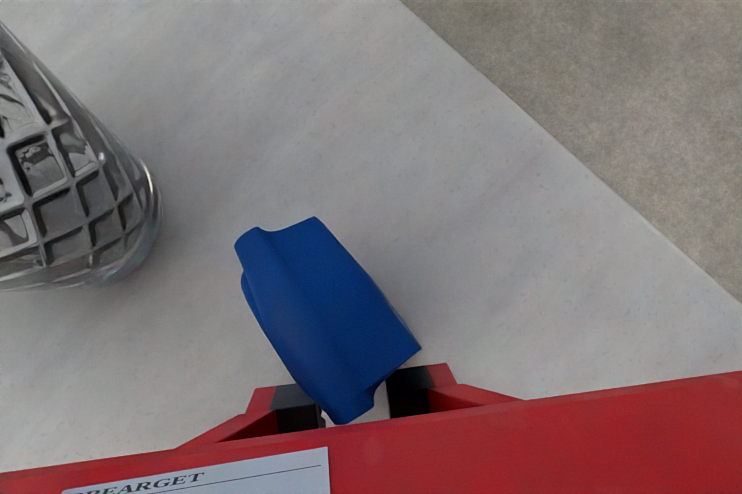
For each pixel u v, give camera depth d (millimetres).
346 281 119
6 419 229
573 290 226
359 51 242
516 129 235
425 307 228
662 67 1162
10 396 231
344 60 242
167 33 247
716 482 69
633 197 1133
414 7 1199
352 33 243
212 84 243
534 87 1168
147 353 230
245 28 245
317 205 235
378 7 244
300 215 235
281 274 115
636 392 93
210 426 226
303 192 236
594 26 1178
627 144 1146
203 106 242
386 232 232
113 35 248
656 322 224
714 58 1160
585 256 228
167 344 230
